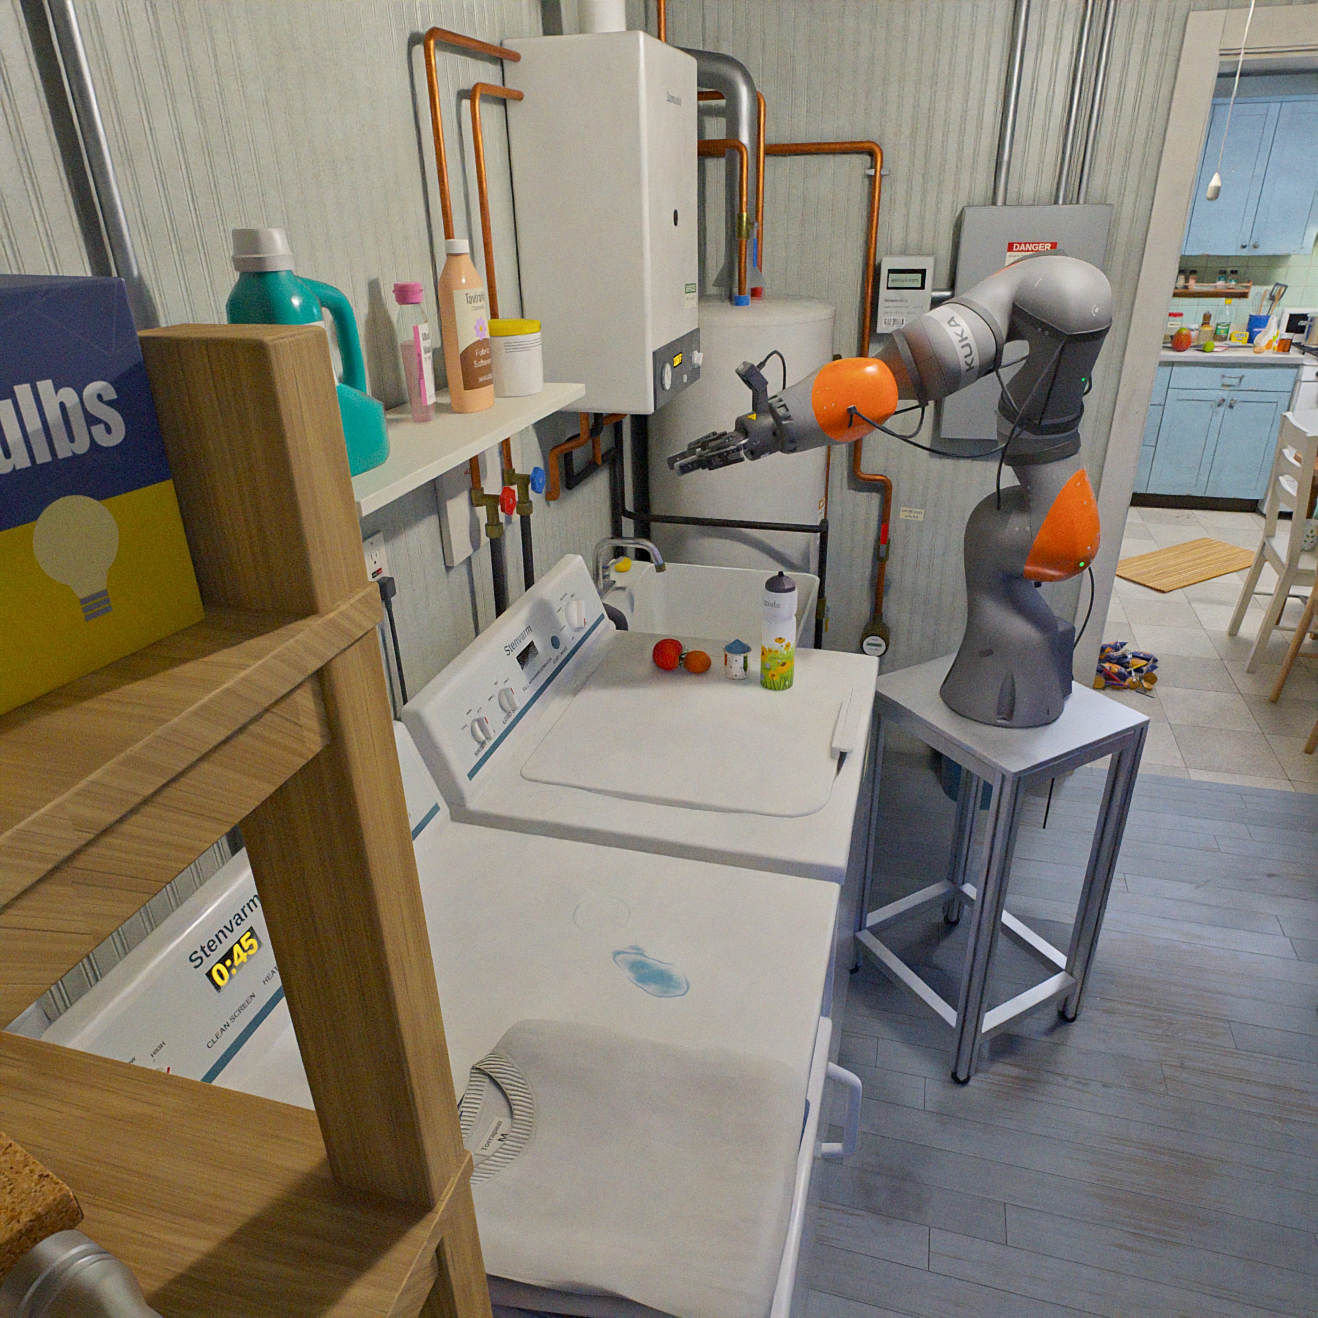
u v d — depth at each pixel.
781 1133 0.847
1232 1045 2.134
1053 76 2.350
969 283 2.496
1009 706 1.837
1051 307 1.489
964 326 1.483
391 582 1.471
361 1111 0.487
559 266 1.826
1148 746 3.279
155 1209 0.511
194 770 0.307
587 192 1.754
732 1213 0.775
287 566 0.349
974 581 1.818
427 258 1.530
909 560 2.977
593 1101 0.899
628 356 1.865
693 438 2.440
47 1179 0.497
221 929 1.004
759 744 1.574
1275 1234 1.748
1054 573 1.712
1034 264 1.531
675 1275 0.728
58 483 0.293
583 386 1.625
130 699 0.297
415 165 1.469
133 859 0.285
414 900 0.451
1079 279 1.468
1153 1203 1.806
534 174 1.766
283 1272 0.479
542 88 1.698
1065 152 2.378
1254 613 4.274
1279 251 5.178
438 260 1.564
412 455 1.195
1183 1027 2.182
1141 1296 1.656
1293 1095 2.014
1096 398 2.635
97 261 0.938
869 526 2.965
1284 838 2.804
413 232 1.483
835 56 2.457
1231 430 5.367
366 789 0.400
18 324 0.274
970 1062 2.034
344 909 0.423
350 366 1.130
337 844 0.406
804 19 2.440
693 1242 0.755
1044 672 1.818
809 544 2.625
